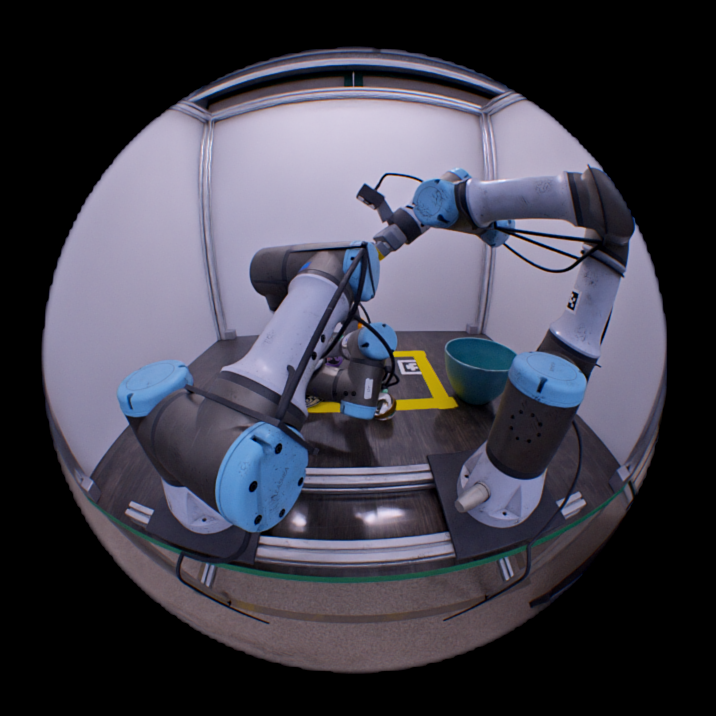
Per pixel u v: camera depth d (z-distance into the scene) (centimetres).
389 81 71.7
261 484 15.0
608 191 9.2
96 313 36.5
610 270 18.0
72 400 28.2
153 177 45.0
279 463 16.7
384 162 73.9
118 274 42.5
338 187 78.2
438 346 88.0
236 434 15.6
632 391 29.5
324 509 33.4
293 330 22.0
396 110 63.3
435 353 82.6
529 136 43.8
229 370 18.6
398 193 79.3
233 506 13.1
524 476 22.8
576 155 28.2
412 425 50.5
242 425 16.4
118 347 45.0
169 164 49.9
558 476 33.5
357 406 40.3
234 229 83.1
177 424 16.7
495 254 85.0
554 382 18.6
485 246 86.0
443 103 58.0
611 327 36.3
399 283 94.5
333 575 24.1
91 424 33.6
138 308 52.0
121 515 24.8
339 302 25.9
